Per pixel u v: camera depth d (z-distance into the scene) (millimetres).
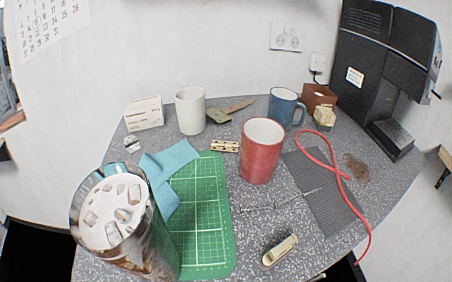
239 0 409
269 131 309
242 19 445
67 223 818
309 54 549
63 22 280
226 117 458
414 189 387
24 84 301
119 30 376
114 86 466
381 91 364
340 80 519
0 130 285
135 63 448
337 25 487
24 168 477
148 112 413
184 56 477
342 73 501
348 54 447
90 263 166
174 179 307
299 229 230
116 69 438
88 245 76
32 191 577
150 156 330
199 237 225
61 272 623
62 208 720
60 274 606
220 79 546
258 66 546
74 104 445
